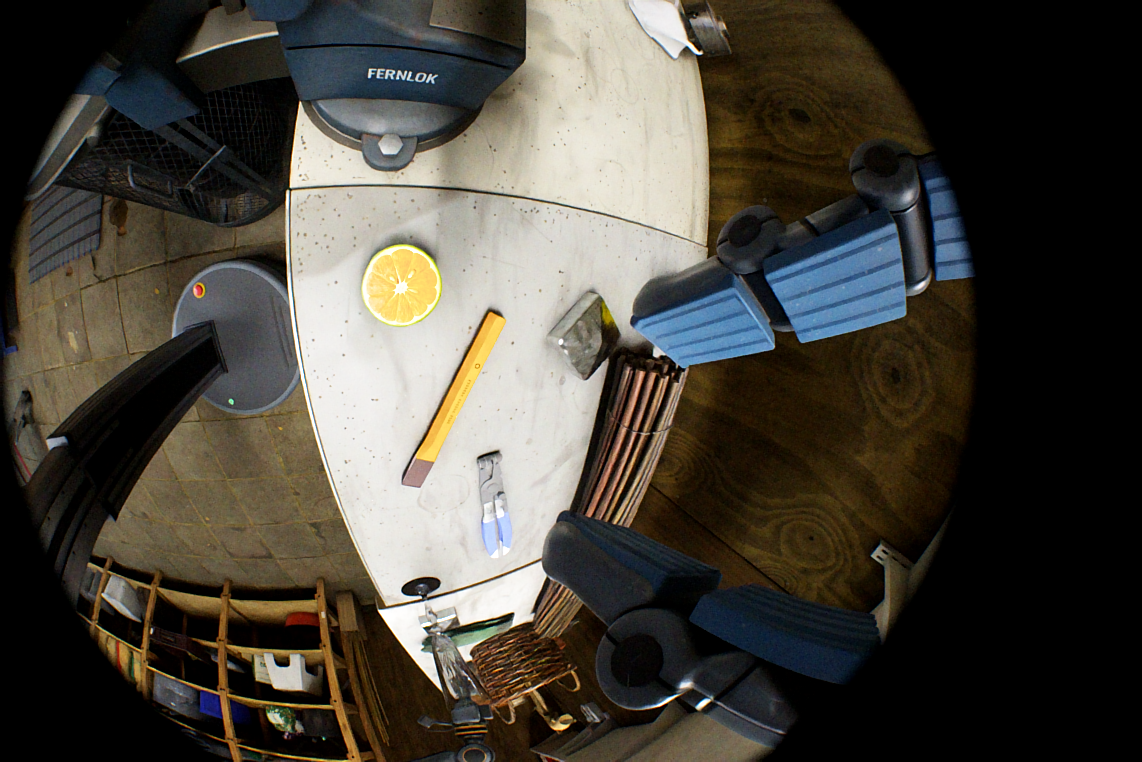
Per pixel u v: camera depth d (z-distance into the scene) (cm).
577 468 40.7
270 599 127.4
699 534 41.8
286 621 109.6
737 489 35.8
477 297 25.7
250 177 62.0
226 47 5.5
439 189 21.3
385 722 72.4
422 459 27.2
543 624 50.2
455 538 35.1
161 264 63.5
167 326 71.3
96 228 35.2
